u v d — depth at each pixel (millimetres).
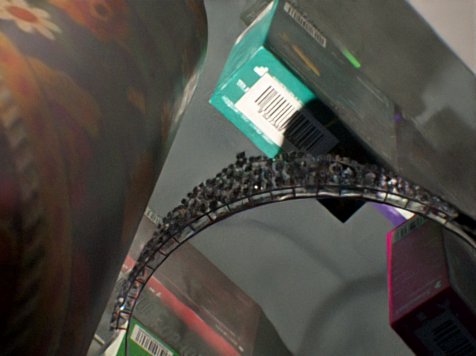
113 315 329
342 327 864
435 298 490
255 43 476
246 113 466
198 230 310
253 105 464
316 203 823
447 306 491
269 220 834
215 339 784
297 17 535
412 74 773
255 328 831
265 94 461
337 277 847
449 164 762
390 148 488
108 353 610
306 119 463
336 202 477
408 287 515
